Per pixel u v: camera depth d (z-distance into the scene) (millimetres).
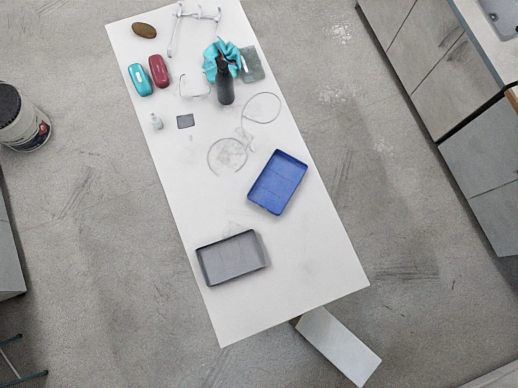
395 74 2899
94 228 2564
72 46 2896
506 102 1956
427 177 2704
